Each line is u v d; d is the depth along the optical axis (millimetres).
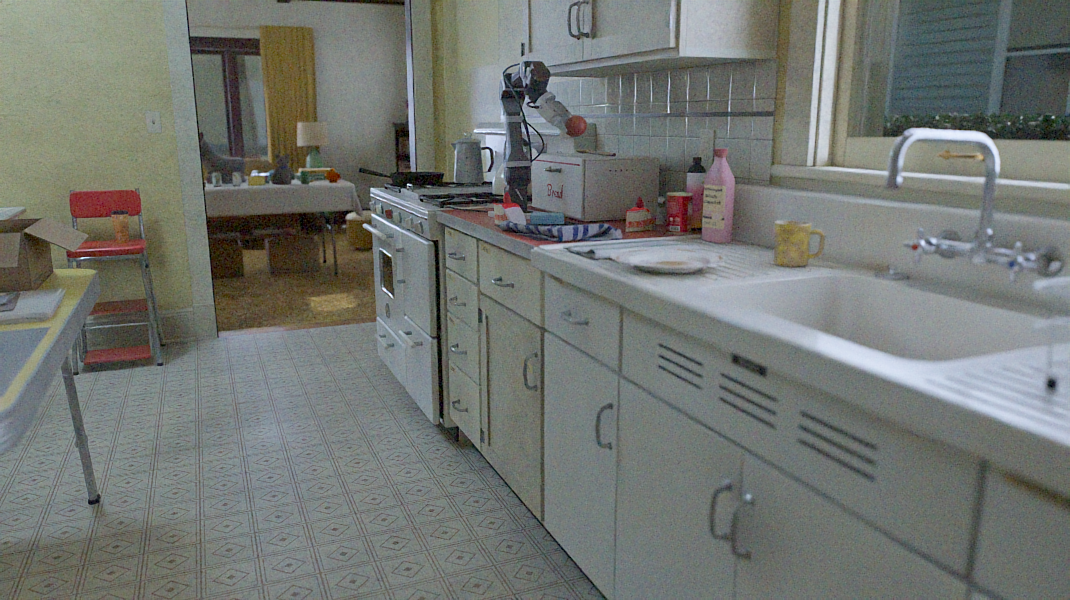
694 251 1832
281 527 2436
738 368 1313
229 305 5391
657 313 1466
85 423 3278
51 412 3402
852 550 1105
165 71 4191
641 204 2273
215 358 4171
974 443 870
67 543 2347
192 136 4288
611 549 1812
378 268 3701
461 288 2713
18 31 3907
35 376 1498
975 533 932
